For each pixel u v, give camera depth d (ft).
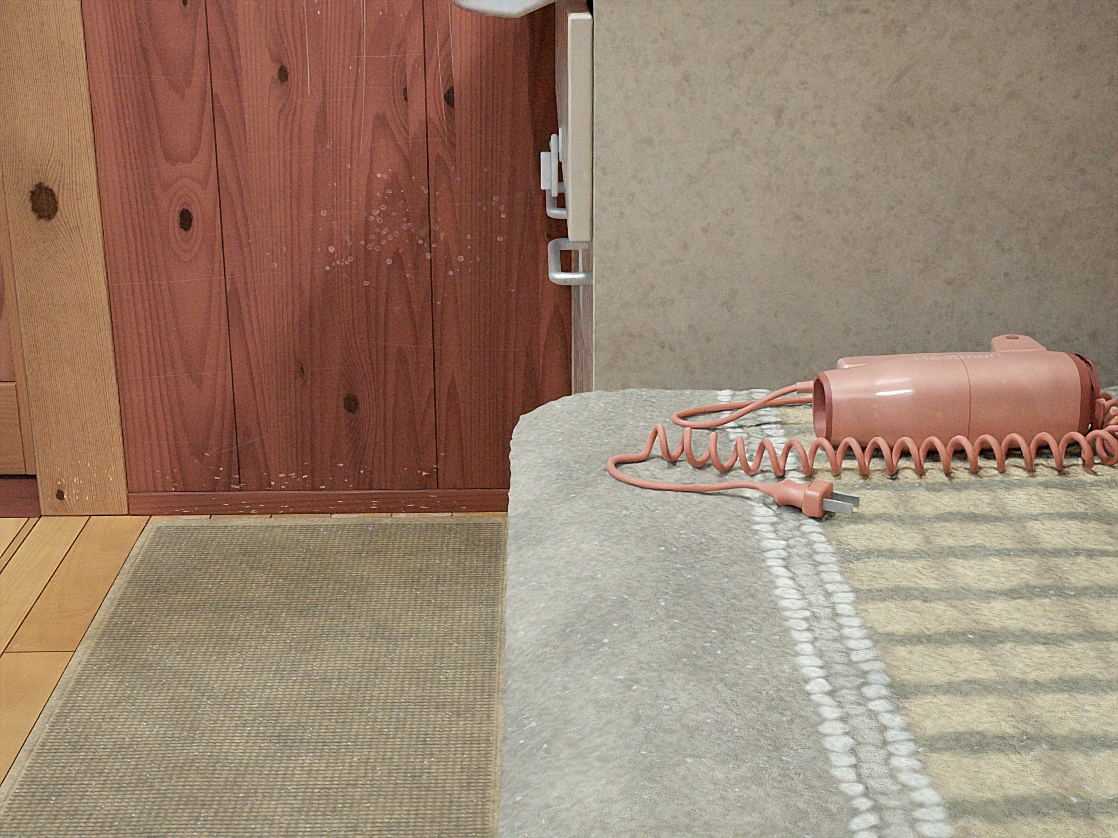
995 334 4.159
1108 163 4.023
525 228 6.561
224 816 4.773
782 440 3.556
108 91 6.355
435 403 6.793
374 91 6.375
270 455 6.850
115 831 4.703
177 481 6.880
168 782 4.940
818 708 2.473
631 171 4.007
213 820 4.753
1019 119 3.984
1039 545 3.022
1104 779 2.282
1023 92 3.963
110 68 6.327
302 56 6.327
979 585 2.867
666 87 3.943
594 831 2.185
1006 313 4.142
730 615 2.755
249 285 6.614
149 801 4.848
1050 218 4.065
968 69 3.943
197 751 5.103
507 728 2.507
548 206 5.104
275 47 6.314
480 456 6.870
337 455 6.856
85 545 6.630
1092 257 4.099
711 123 3.973
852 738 2.387
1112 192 4.047
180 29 6.285
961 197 4.044
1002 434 3.423
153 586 6.231
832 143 3.994
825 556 2.987
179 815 4.777
